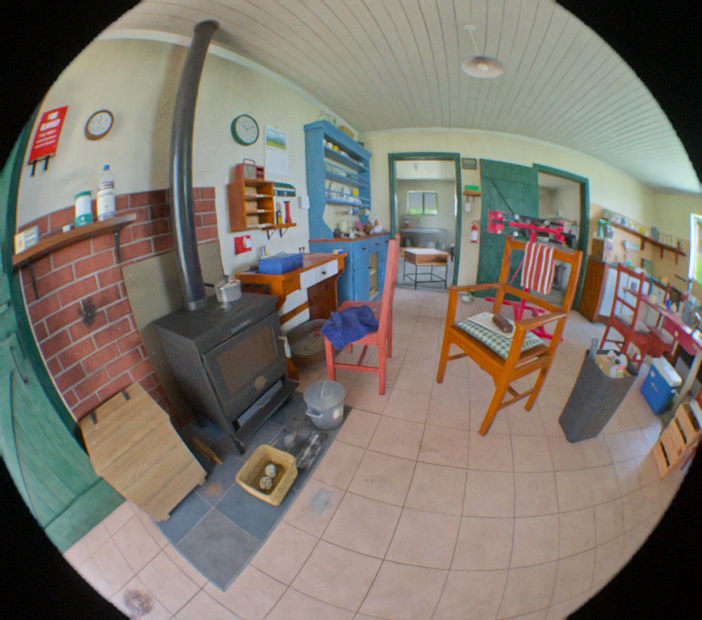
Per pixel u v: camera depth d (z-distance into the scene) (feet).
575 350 5.158
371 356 6.096
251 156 4.408
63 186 0.972
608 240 5.292
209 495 2.348
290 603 1.021
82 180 1.272
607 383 1.884
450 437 3.451
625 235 5.231
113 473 1.200
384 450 3.377
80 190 1.308
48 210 0.851
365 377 5.276
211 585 0.977
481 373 5.008
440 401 4.335
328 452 3.385
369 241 8.259
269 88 4.033
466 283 10.425
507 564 1.108
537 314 6.997
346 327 4.309
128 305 2.576
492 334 3.394
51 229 1.008
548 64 1.427
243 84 3.286
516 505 1.920
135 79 1.088
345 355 6.195
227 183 4.034
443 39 2.201
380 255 9.835
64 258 1.356
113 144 1.514
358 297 7.814
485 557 1.351
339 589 1.279
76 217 1.265
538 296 10.229
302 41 2.564
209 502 2.233
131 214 1.981
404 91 5.131
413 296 10.553
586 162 5.179
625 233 5.193
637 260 5.104
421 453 3.236
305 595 1.165
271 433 3.714
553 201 14.135
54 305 1.272
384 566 1.570
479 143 7.579
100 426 1.551
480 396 4.289
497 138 7.080
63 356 1.420
